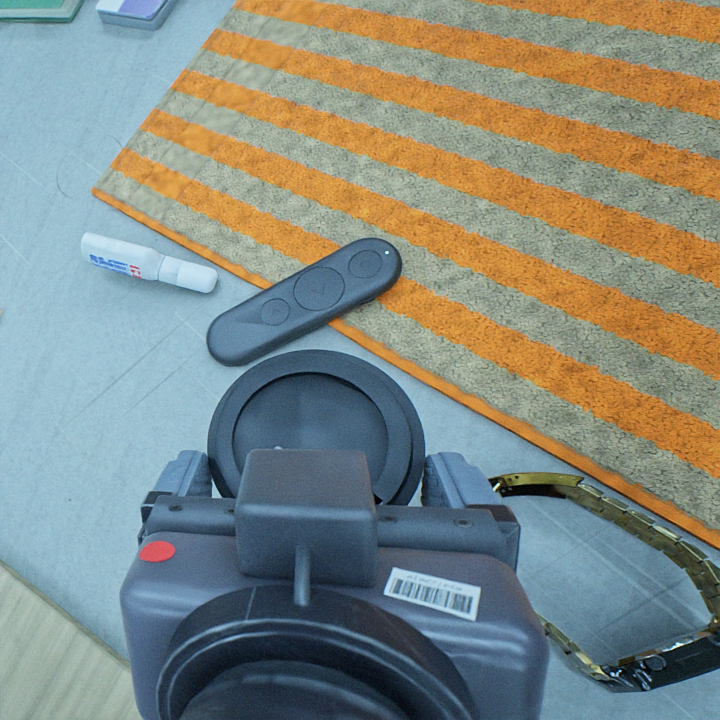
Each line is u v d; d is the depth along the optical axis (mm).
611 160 306
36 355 497
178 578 145
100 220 500
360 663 108
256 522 133
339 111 403
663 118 298
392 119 380
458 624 113
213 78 472
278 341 374
